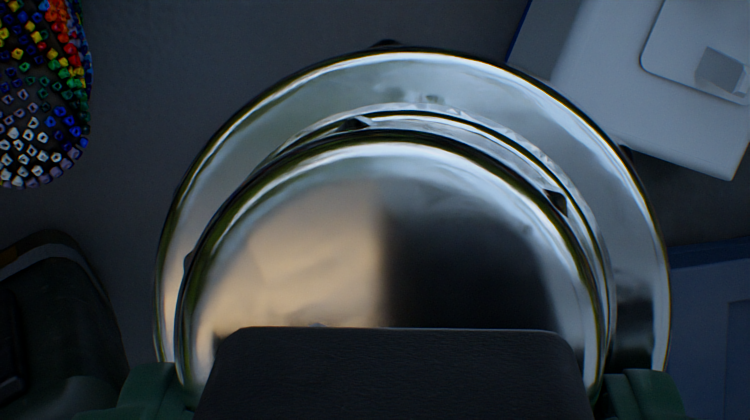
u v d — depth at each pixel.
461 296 0.211
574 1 0.431
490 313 0.210
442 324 0.211
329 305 0.213
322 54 0.446
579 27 0.427
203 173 0.249
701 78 0.439
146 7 0.429
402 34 0.450
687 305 0.477
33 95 0.318
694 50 0.435
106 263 0.450
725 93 0.442
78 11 0.407
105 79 0.433
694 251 0.484
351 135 0.212
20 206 0.439
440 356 0.136
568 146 0.243
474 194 0.209
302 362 0.135
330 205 0.211
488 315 0.210
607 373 0.245
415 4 0.447
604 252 0.242
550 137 0.243
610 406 0.221
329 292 0.212
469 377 0.131
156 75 0.436
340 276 0.212
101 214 0.445
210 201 0.249
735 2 0.434
